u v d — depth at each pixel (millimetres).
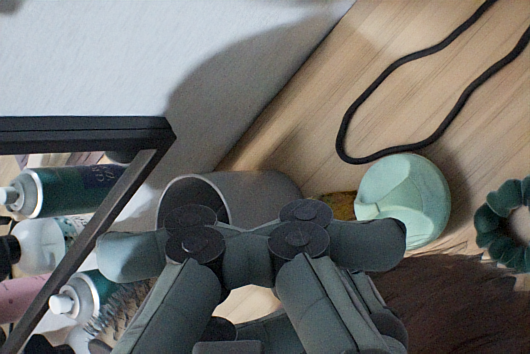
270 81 736
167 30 576
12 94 531
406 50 662
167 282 198
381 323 228
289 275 198
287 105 751
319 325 181
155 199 807
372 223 213
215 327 231
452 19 632
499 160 613
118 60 572
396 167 628
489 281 456
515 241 607
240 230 217
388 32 673
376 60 683
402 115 669
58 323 940
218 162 819
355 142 703
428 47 648
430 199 604
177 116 692
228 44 641
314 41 719
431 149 653
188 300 192
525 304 455
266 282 209
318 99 726
